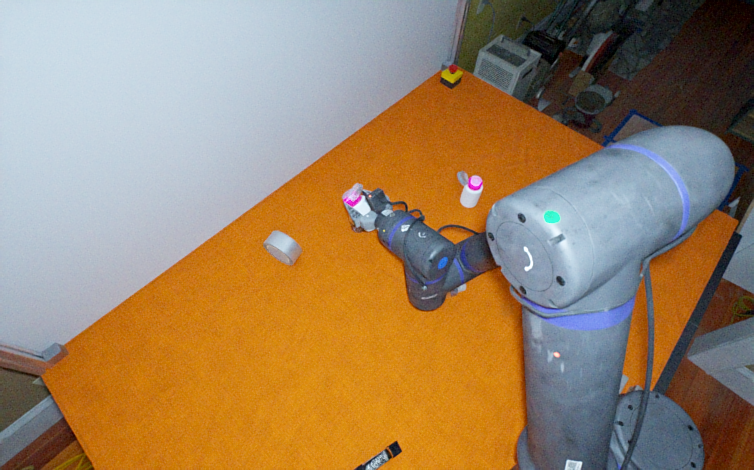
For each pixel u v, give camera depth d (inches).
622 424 27.34
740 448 68.33
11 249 31.70
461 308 44.99
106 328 43.04
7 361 36.27
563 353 16.37
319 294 45.60
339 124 55.51
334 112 52.93
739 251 79.63
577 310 14.67
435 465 36.67
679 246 49.94
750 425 70.31
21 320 36.35
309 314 44.29
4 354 35.43
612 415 19.16
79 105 29.02
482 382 40.70
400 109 62.74
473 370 41.33
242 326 43.42
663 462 25.96
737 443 68.73
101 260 39.00
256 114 42.64
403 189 54.08
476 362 41.78
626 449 26.37
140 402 39.12
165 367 40.95
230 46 35.34
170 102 34.28
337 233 50.09
